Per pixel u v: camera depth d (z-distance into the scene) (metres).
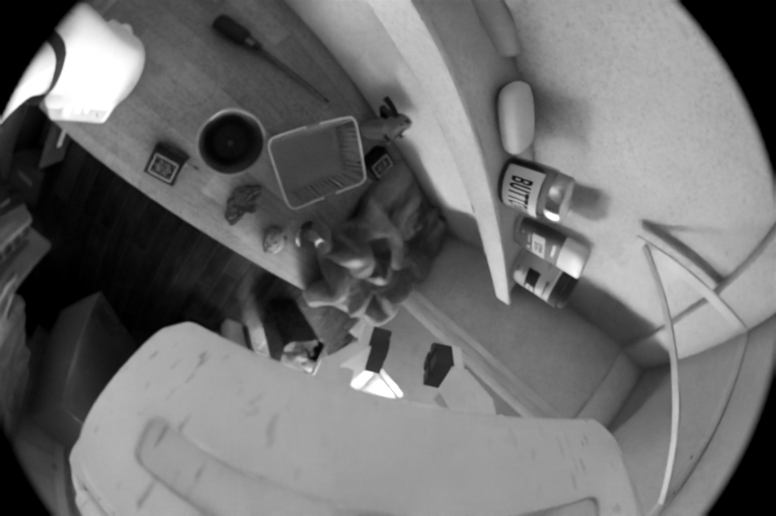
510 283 0.460
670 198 0.115
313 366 1.478
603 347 0.414
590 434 0.058
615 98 0.104
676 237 0.130
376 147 0.499
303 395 0.063
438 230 0.709
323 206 0.520
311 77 0.345
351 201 0.555
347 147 0.473
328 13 0.227
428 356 0.118
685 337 0.153
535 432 0.061
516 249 0.383
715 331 0.086
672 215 0.123
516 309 0.595
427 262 0.758
